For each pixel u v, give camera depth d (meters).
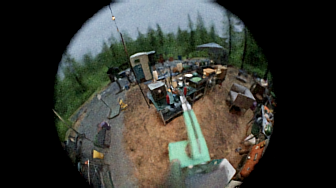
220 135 1.011
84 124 2.056
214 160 0.611
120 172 0.685
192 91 1.302
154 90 1.109
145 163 0.918
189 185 0.118
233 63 5.664
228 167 0.295
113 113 2.248
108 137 1.327
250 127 0.635
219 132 1.072
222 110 1.474
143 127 1.639
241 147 0.504
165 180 0.062
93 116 2.513
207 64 2.748
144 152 1.115
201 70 1.578
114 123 1.890
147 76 4.182
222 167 0.128
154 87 1.126
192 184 0.119
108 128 1.633
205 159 0.311
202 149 0.285
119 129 1.669
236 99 1.042
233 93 1.279
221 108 1.535
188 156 0.371
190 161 0.337
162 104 1.169
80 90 5.480
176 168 0.150
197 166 0.278
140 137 1.417
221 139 0.936
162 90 1.191
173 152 0.424
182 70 2.373
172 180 0.060
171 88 1.525
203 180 0.118
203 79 1.462
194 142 0.335
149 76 4.256
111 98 3.685
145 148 1.188
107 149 1.119
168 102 1.124
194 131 0.389
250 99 0.699
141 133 1.503
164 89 1.200
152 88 1.111
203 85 1.761
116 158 0.956
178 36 22.211
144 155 1.060
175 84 1.479
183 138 1.239
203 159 0.317
